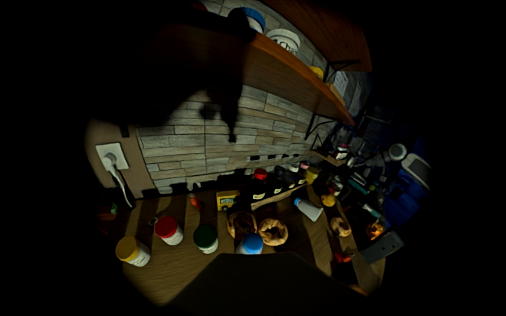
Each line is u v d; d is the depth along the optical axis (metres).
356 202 0.457
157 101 0.172
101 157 0.124
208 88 0.219
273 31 0.125
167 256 0.148
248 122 0.334
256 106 0.314
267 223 0.272
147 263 0.115
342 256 0.199
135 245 0.103
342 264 0.183
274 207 0.364
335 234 0.278
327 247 0.236
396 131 1.051
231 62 0.120
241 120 0.317
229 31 0.057
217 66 0.137
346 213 0.375
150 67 0.105
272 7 0.129
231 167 0.398
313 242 0.252
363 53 0.173
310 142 0.598
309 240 0.258
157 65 0.105
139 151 0.194
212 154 0.329
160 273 0.112
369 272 0.141
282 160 0.543
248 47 0.079
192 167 0.314
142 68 0.100
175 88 0.179
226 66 0.136
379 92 0.946
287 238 0.261
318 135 0.570
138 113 0.158
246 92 0.273
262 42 0.075
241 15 0.080
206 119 0.262
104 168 0.141
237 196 0.298
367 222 0.325
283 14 0.149
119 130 0.141
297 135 0.494
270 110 0.347
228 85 0.238
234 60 0.113
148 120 0.180
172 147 0.248
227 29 0.056
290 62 0.102
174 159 0.267
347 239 0.257
